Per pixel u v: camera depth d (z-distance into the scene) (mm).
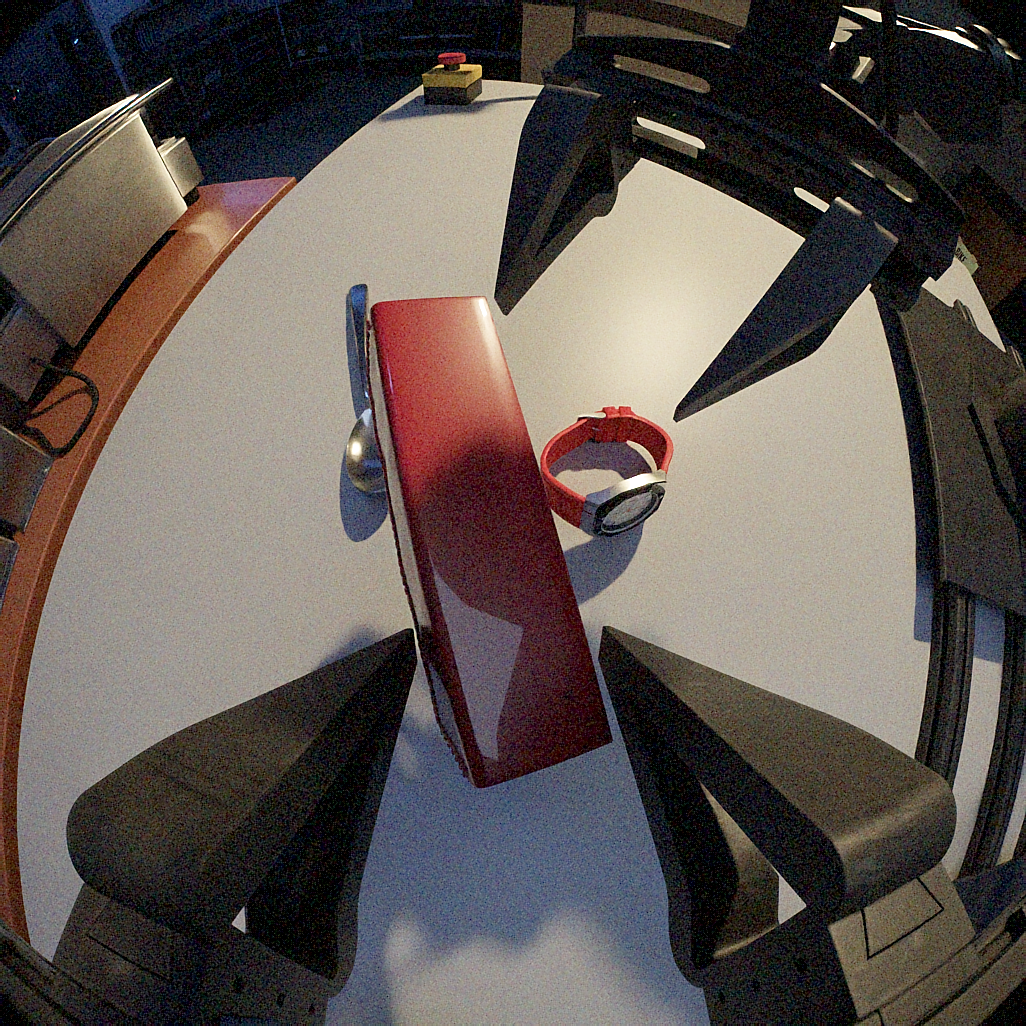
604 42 94
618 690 88
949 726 194
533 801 219
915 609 252
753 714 53
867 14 53
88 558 254
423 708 235
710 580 259
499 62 2523
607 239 352
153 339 346
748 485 279
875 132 64
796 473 283
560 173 102
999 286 514
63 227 232
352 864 57
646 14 599
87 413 317
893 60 50
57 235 230
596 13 640
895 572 261
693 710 57
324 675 69
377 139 424
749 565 262
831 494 279
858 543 267
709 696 61
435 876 203
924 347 292
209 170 1977
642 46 88
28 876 152
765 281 346
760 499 276
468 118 442
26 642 254
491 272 333
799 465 285
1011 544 231
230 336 315
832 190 83
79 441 308
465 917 195
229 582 253
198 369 305
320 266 339
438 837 211
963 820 190
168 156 335
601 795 220
